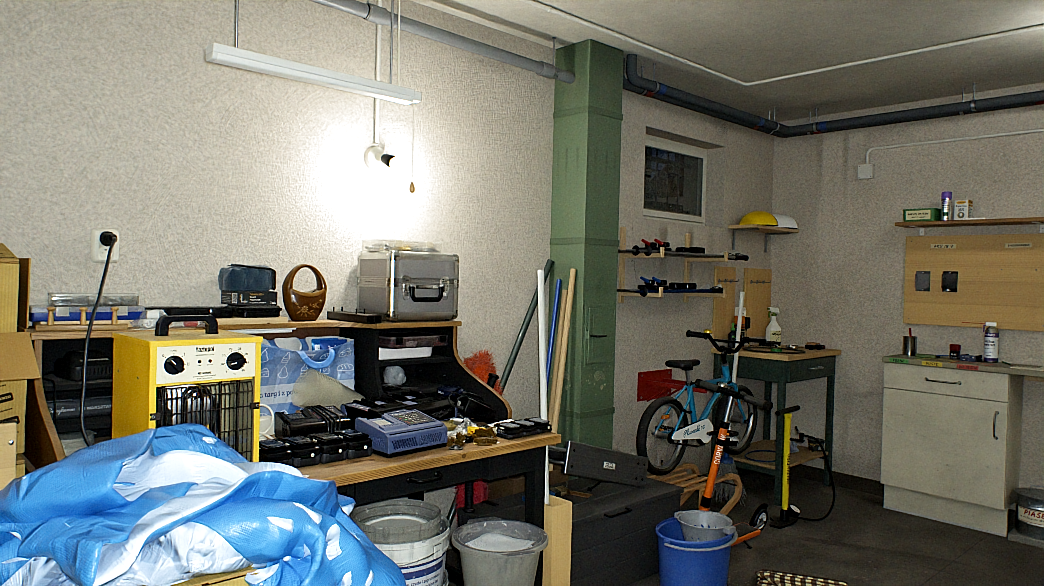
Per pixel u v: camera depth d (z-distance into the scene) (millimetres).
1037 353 3782
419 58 2913
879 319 4364
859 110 4461
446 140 3017
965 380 3770
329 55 2646
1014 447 3740
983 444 3708
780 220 4574
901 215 4277
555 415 3257
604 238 3383
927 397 3903
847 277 4506
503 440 2251
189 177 2326
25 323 1755
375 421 2086
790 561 3287
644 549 2996
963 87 3907
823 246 4619
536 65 3170
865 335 4423
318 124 2624
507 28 3169
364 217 2764
